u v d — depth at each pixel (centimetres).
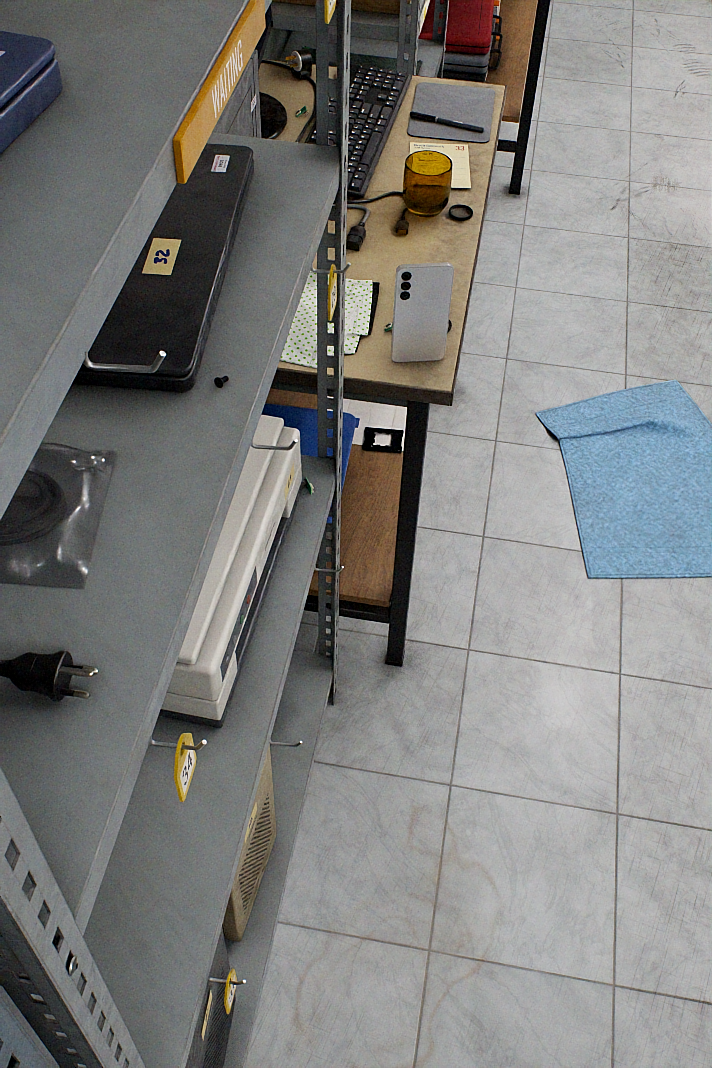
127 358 90.9
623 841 187.3
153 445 88.1
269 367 95.4
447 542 230.5
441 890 180.8
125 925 112.2
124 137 58.7
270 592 140.9
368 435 222.0
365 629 215.2
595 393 262.5
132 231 54.9
